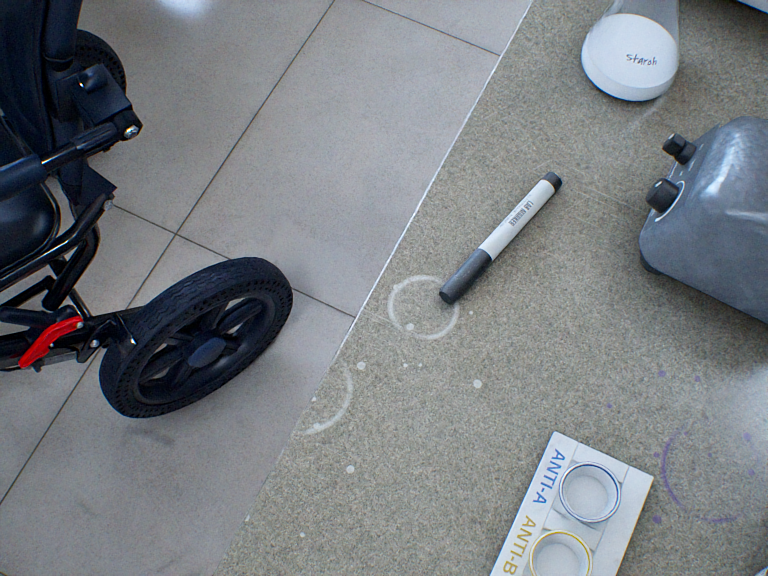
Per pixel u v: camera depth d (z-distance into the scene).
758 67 0.910
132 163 1.840
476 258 0.792
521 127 0.867
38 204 1.203
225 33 1.979
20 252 1.183
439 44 1.990
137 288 1.731
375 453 0.737
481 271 0.793
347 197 1.828
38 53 1.011
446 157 0.850
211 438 1.623
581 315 0.792
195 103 1.903
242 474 1.600
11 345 1.317
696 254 0.761
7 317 1.255
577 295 0.800
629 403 0.762
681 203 0.754
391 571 0.700
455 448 0.741
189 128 1.878
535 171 0.848
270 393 1.660
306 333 1.709
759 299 0.763
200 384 1.612
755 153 0.740
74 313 1.347
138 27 1.977
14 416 1.622
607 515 0.707
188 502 1.576
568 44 0.910
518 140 0.861
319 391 0.756
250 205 1.812
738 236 0.728
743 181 0.729
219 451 1.614
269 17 2.001
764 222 0.716
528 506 0.716
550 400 0.761
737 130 0.758
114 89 1.041
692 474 0.740
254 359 1.654
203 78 1.929
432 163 1.867
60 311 1.344
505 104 0.877
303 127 1.889
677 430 0.754
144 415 1.560
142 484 1.585
